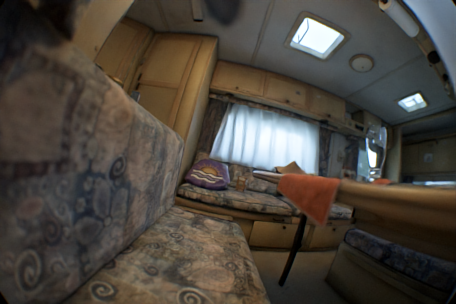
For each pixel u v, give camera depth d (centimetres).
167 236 42.1
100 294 12.5
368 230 31.7
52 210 9.8
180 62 135.5
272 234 125.5
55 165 10.5
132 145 27.4
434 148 115.6
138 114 28.7
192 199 124.1
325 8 75.5
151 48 135.0
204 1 6.4
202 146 192.9
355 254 62.8
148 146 34.8
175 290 21.3
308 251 126.9
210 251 40.5
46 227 8.3
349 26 80.7
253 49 152.5
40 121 7.7
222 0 7.7
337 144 213.1
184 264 30.2
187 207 124.5
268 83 183.4
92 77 14.5
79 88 12.3
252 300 22.5
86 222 16.1
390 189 10.7
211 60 149.0
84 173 15.7
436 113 90.1
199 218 66.9
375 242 53.4
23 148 5.9
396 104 137.1
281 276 77.9
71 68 10.3
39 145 8.0
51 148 9.7
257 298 23.2
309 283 75.1
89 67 14.0
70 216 12.9
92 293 11.7
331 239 127.5
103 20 19.6
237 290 25.1
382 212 11.0
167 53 135.9
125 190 26.8
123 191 26.1
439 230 8.4
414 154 165.5
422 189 6.7
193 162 181.2
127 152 26.0
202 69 136.9
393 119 175.3
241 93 179.5
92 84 14.6
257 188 176.7
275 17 102.4
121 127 22.9
